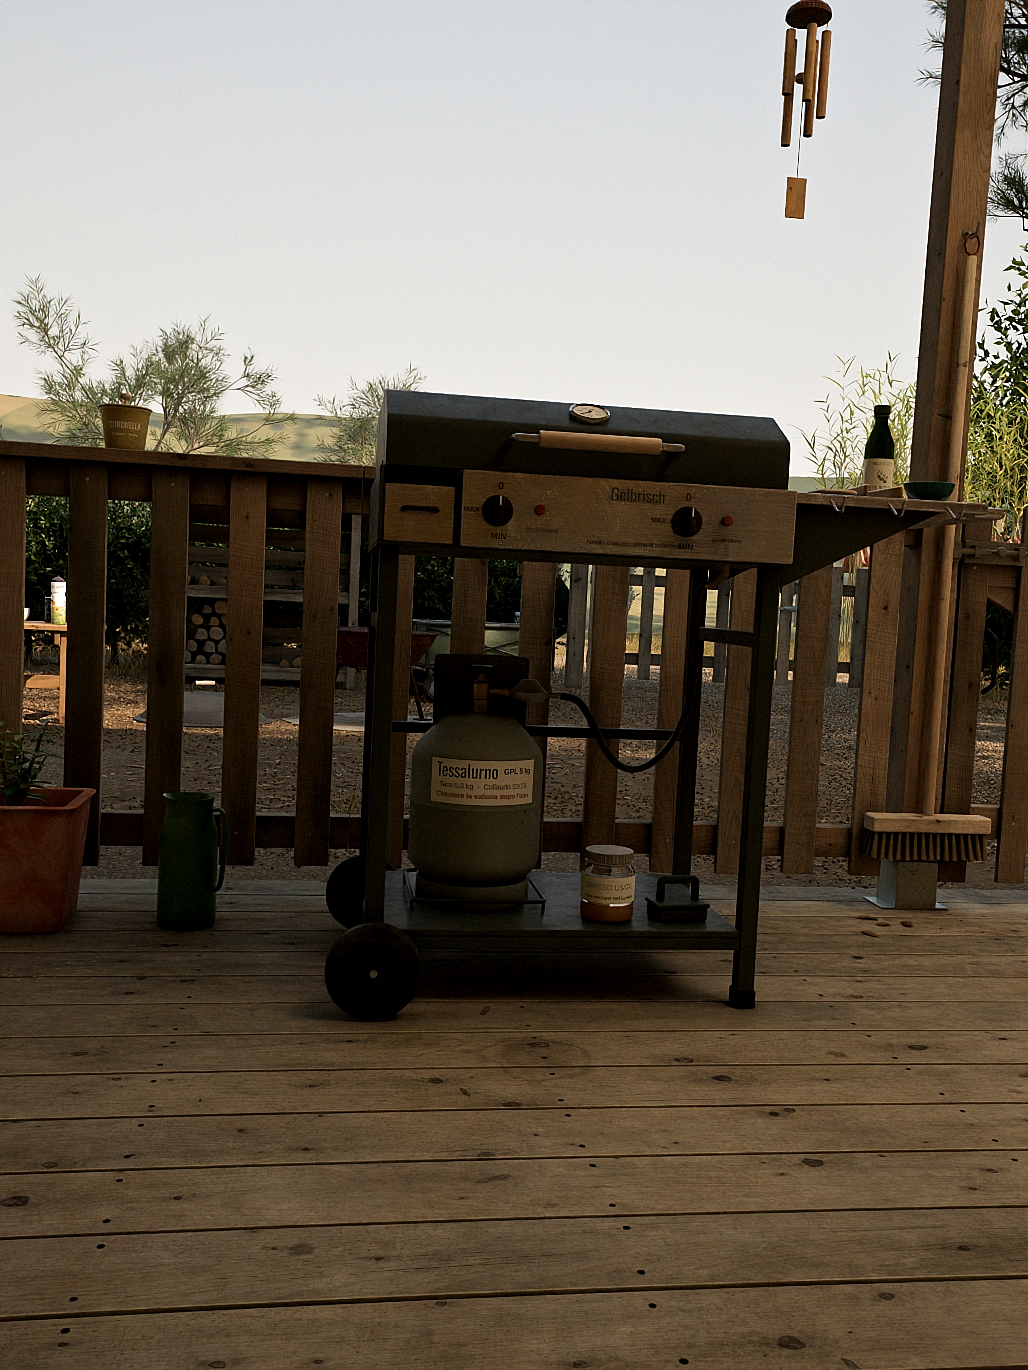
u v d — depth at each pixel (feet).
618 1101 5.327
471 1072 5.567
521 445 6.164
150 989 6.492
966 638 9.029
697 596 6.981
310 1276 3.872
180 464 8.004
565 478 6.136
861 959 7.706
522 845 6.807
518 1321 3.689
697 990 6.915
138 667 28.157
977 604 9.021
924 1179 4.753
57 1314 3.633
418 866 6.871
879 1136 5.117
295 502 8.263
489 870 6.711
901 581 9.180
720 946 6.599
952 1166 4.879
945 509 6.579
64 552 30.121
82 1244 4.002
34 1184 4.381
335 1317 3.666
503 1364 3.483
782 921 8.544
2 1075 5.320
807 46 8.470
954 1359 3.625
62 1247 3.980
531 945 6.437
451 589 31.451
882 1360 3.599
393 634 6.197
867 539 6.588
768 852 8.982
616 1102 5.316
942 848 8.971
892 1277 4.044
